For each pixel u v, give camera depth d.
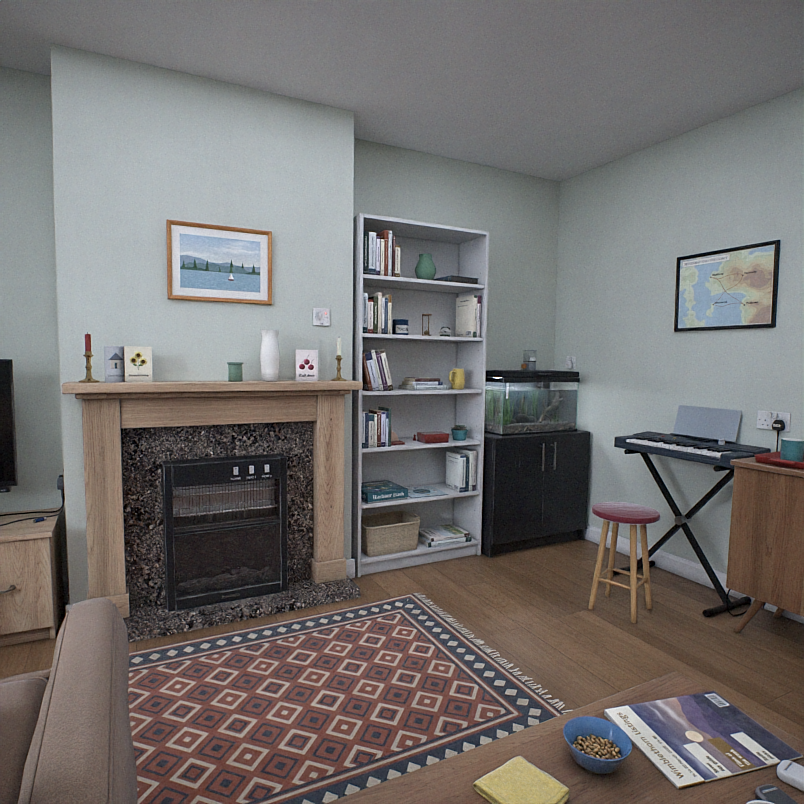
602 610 2.537
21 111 2.329
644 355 3.149
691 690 1.211
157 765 1.514
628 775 0.957
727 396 2.717
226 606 2.433
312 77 2.375
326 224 2.683
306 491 2.715
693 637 2.288
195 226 2.393
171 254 2.365
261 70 2.319
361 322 2.788
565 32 2.020
